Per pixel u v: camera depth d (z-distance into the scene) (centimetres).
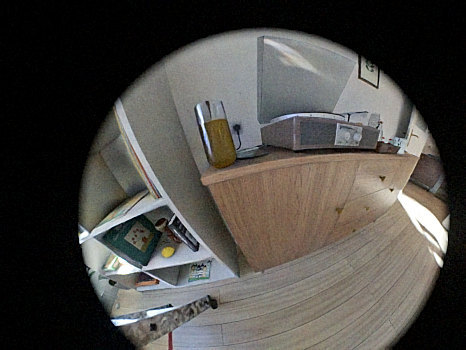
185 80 25.7
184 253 52.5
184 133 41.2
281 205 33.0
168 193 26.3
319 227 49.0
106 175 29.6
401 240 72.2
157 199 27.1
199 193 50.0
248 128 49.2
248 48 22.4
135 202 30.0
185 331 46.5
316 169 27.9
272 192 29.1
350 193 39.6
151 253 52.3
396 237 76.7
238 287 73.3
